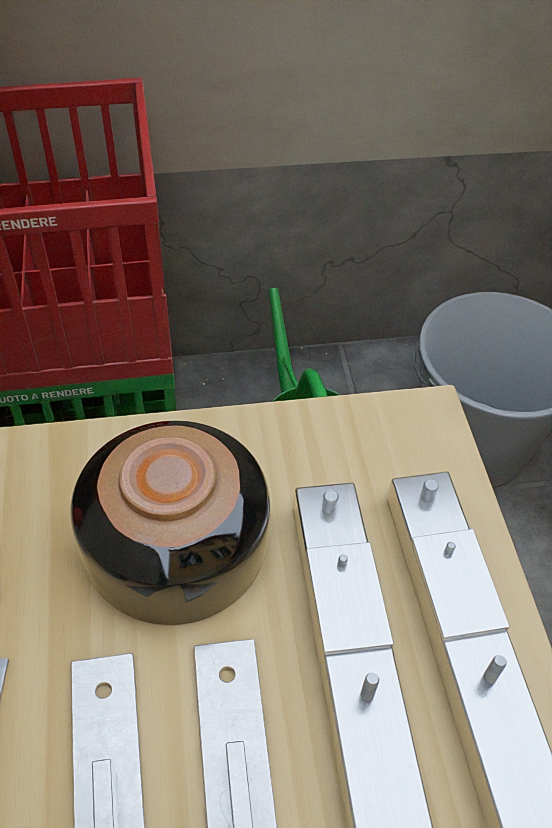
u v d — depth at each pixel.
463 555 0.498
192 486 0.473
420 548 0.500
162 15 1.167
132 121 1.289
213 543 0.461
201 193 1.414
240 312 1.648
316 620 0.478
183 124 1.306
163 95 1.263
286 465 0.572
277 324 1.508
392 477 0.568
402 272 1.628
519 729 0.436
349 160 1.406
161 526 0.459
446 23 1.238
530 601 0.511
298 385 1.363
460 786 0.441
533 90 1.350
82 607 0.500
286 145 1.364
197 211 1.442
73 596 0.504
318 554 0.495
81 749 0.443
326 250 1.555
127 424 0.590
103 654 0.482
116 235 1.033
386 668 0.456
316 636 0.483
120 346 1.189
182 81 1.250
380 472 0.570
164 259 1.514
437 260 1.617
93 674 0.470
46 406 1.260
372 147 1.392
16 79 1.208
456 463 0.577
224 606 0.498
